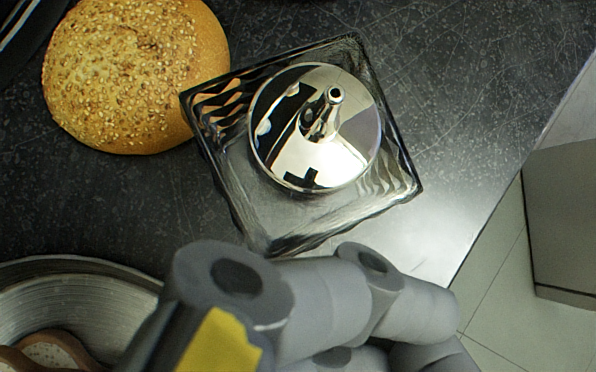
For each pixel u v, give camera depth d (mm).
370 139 93
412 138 196
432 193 207
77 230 123
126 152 120
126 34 96
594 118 1331
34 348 107
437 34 191
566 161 1020
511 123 224
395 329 56
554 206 1109
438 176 207
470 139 213
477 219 224
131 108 106
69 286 122
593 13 242
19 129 100
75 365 118
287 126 81
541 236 1195
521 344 1319
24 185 106
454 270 221
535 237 1222
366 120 91
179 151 141
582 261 1070
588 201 993
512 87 221
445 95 201
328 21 162
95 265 120
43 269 113
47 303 118
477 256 1179
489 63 210
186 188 145
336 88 64
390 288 52
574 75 242
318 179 88
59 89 90
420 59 190
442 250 216
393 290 52
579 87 1275
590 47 246
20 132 101
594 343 1505
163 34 104
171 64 109
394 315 55
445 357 64
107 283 132
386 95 185
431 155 203
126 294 137
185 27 110
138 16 97
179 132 126
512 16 212
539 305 1332
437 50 193
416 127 196
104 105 100
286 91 80
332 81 85
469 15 198
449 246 217
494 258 1211
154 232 141
